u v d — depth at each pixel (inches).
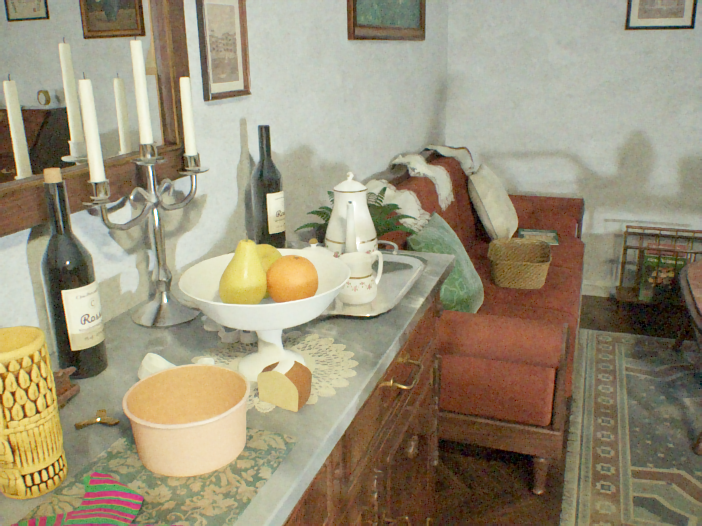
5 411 26.55
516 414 78.72
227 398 33.49
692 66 127.89
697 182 133.88
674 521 77.10
